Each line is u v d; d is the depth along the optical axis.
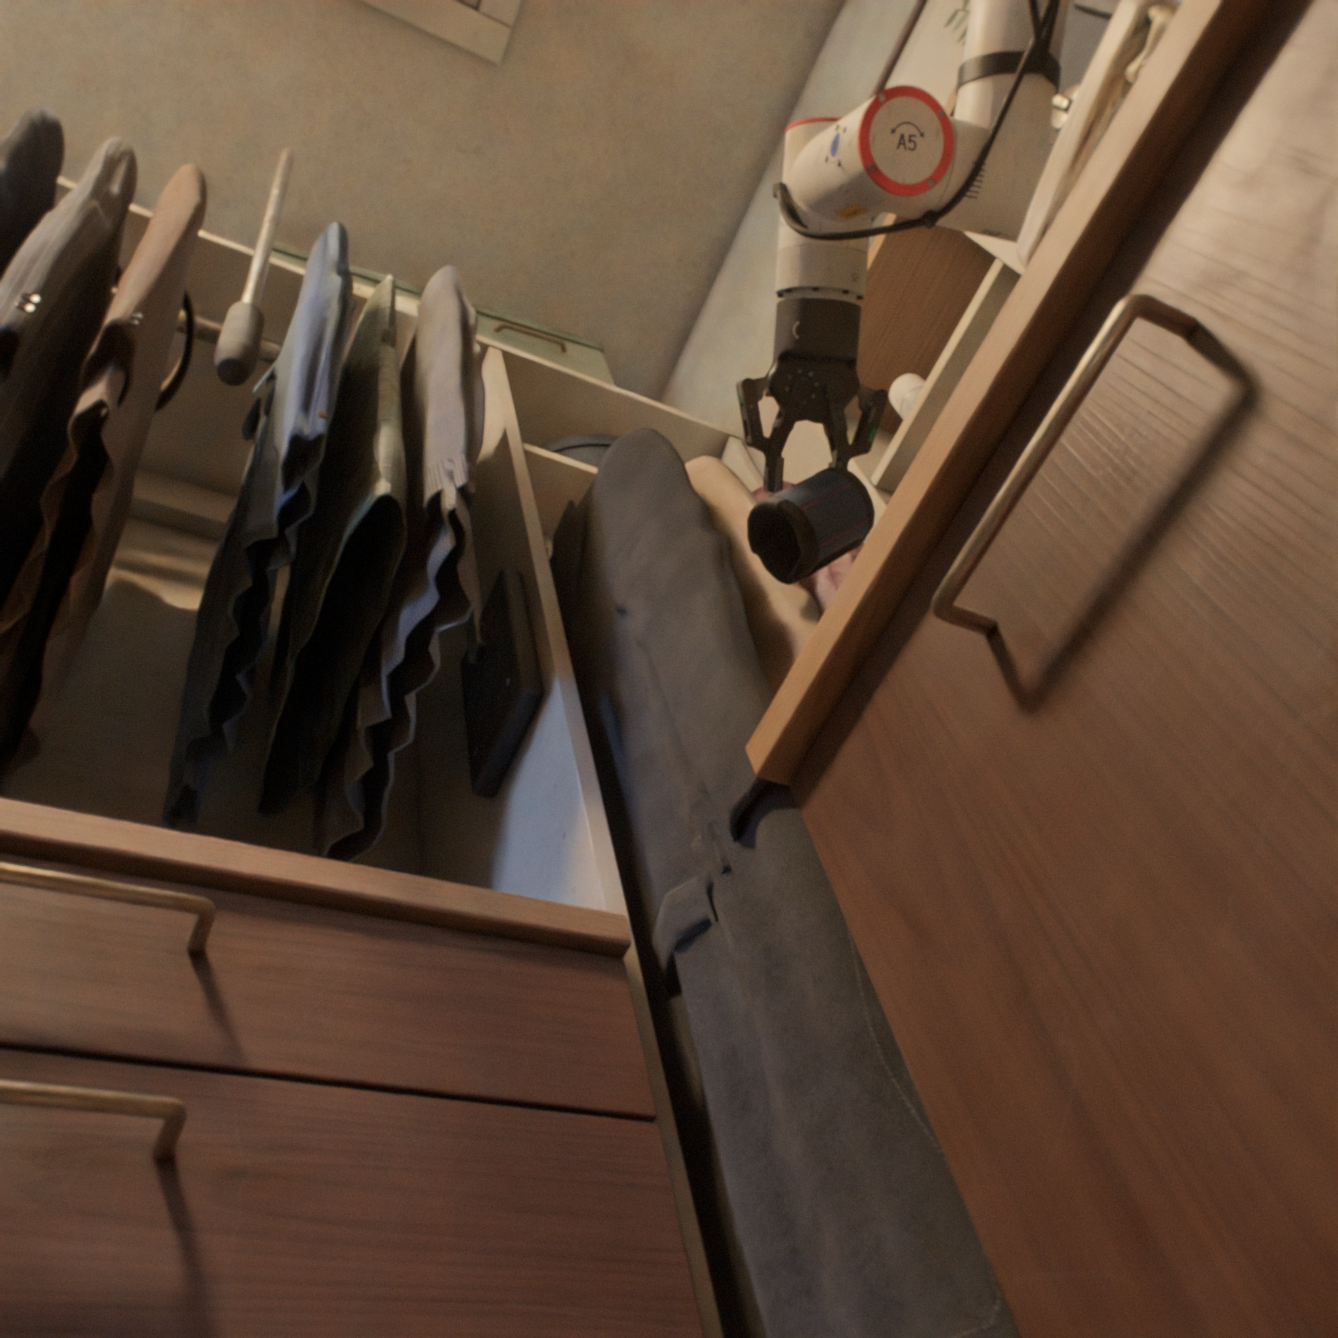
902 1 1.872
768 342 2.015
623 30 2.043
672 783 0.980
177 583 1.686
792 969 0.743
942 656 0.625
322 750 1.207
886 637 0.677
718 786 0.869
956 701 0.605
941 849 0.586
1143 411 0.535
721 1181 0.765
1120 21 0.677
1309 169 0.483
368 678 1.164
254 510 1.112
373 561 1.239
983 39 0.949
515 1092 0.696
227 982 0.671
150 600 1.628
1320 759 0.414
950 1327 0.550
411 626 1.072
